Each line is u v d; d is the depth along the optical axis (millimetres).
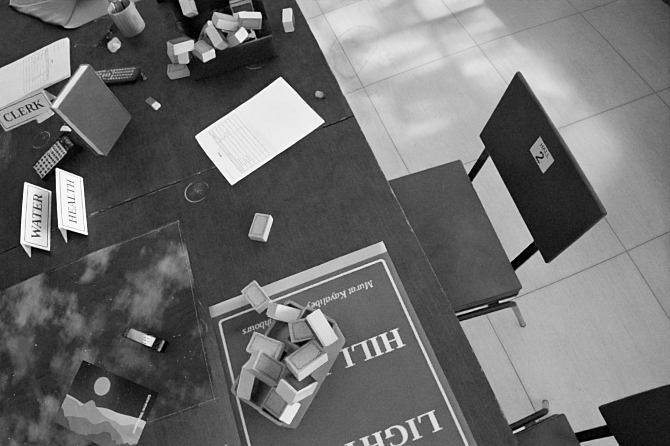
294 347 823
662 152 1791
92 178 1227
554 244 1033
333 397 884
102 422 932
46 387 985
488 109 2016
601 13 2170
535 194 1069
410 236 1005
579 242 1691
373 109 2119
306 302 976
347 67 2259
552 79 2034
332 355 873
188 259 1068
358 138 1143
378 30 2337
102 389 963
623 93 1944
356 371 898
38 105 1352
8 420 964
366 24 2370
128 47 1448
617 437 880
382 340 916
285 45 1330
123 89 1362
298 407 757
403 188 1361
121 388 958
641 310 1544
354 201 1066
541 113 998
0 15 1696
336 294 973
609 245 1666
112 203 1179
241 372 809
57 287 1094
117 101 1236
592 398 1453
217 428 894
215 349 965
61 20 1574
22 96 1428
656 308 1537
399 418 849
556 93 1998
